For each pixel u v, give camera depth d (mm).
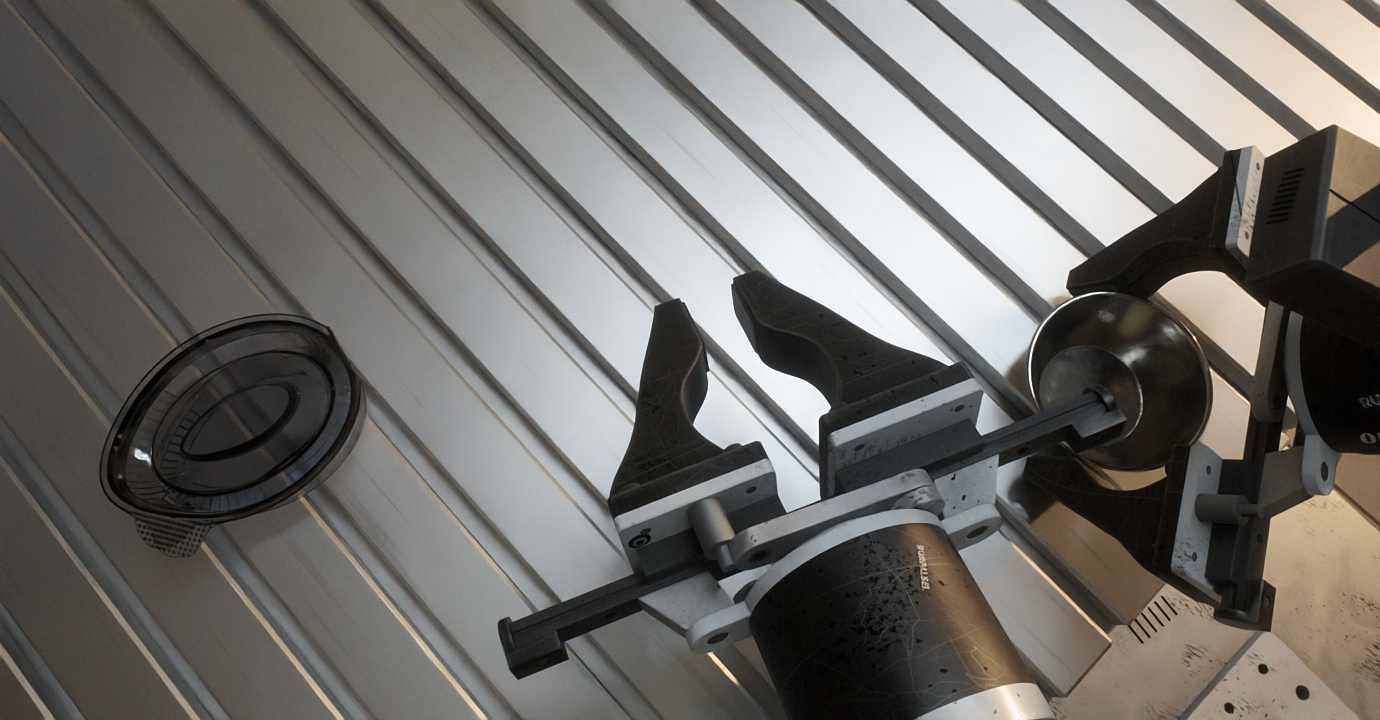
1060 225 438
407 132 435
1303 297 249
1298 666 626
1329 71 463
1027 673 219
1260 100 456
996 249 424
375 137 448
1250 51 457
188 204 436
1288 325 305
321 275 415
